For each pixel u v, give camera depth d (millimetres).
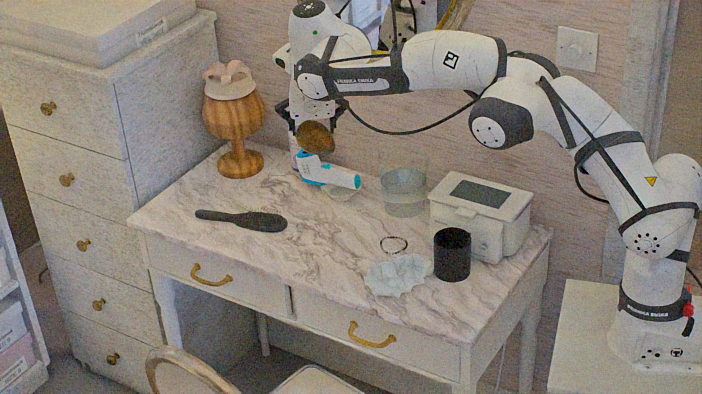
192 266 2389
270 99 2584
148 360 1882
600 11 1967
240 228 2345
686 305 1874
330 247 2264
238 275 2309
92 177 2476
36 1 2398
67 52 2301
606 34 1985
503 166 2293
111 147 2370
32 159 2579
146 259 2478
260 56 2524
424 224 2317
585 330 2027
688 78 3365
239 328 3019
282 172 2536
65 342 3118
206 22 2479
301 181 2496
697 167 1830
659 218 1694
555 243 2328
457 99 2264
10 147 3139
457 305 2076
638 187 1727
